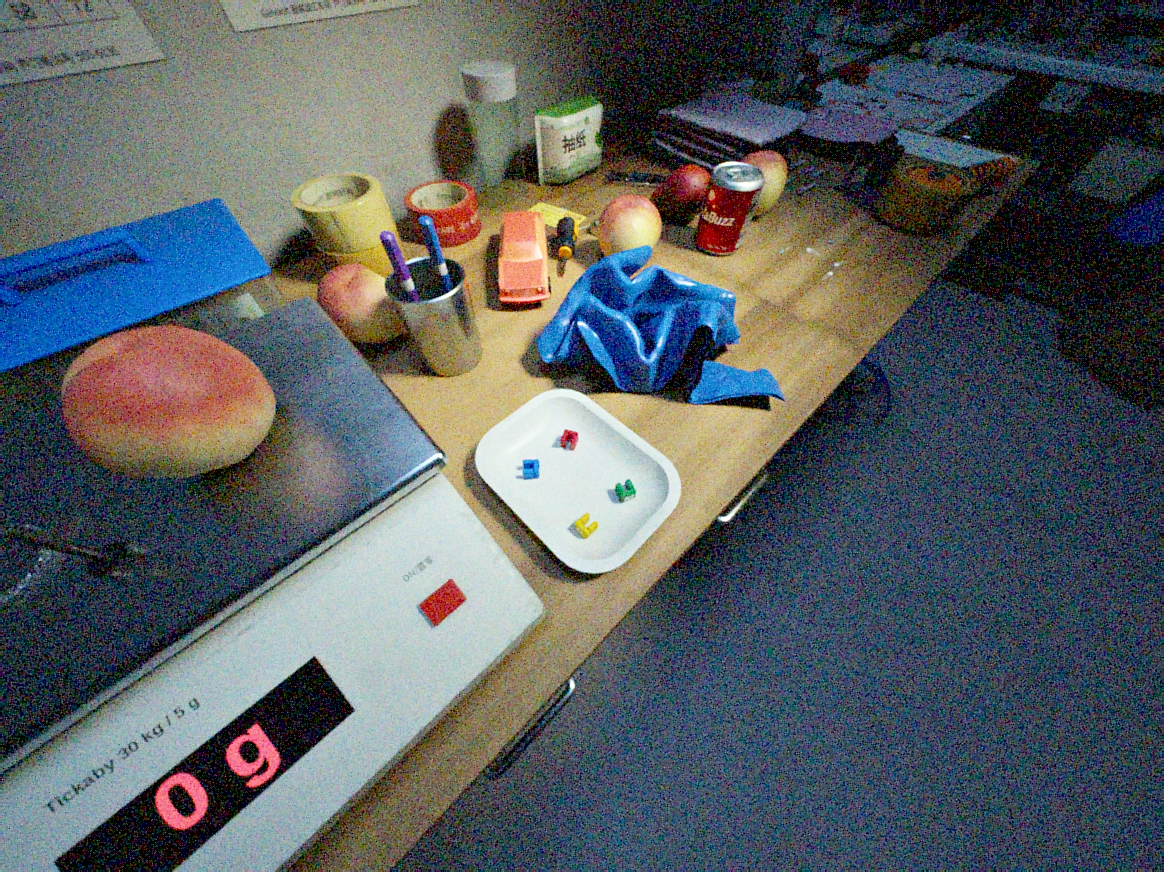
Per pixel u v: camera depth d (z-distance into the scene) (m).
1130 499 1.179
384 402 0.254
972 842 0.764
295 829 0.181
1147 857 0.751
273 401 0.224
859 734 0.860
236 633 0.195
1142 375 1.354
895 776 0.820
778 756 0.839
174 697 0.181
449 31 0.502
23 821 0.159
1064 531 1.122
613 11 0.630
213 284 0.320
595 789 0.810
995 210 0.594
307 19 0.413
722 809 0.792
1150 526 1.130
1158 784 0.811
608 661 0.942
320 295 0.374
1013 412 1.370
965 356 1.530
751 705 0.891
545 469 0.334
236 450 0.205
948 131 1.006
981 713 0.880
